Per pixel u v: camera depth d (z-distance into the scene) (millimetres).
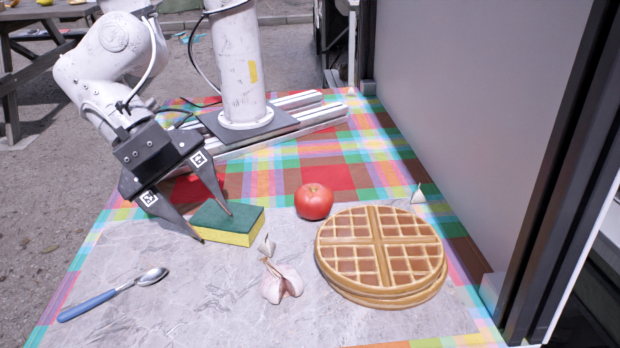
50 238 1768
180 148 578
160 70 635
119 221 672
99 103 545
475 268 551
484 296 497
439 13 655
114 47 524
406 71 843
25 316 1404
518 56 452
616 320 489
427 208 671
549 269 384
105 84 549
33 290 1510
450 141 651
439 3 652
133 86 3494
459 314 487
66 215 1910
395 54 910
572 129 332
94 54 531
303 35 4874
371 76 1133
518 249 412
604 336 509
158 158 571
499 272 496
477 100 553
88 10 2477
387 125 952
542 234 371
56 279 1554
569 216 350
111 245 621
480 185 563
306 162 817
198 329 483
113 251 609
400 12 852
